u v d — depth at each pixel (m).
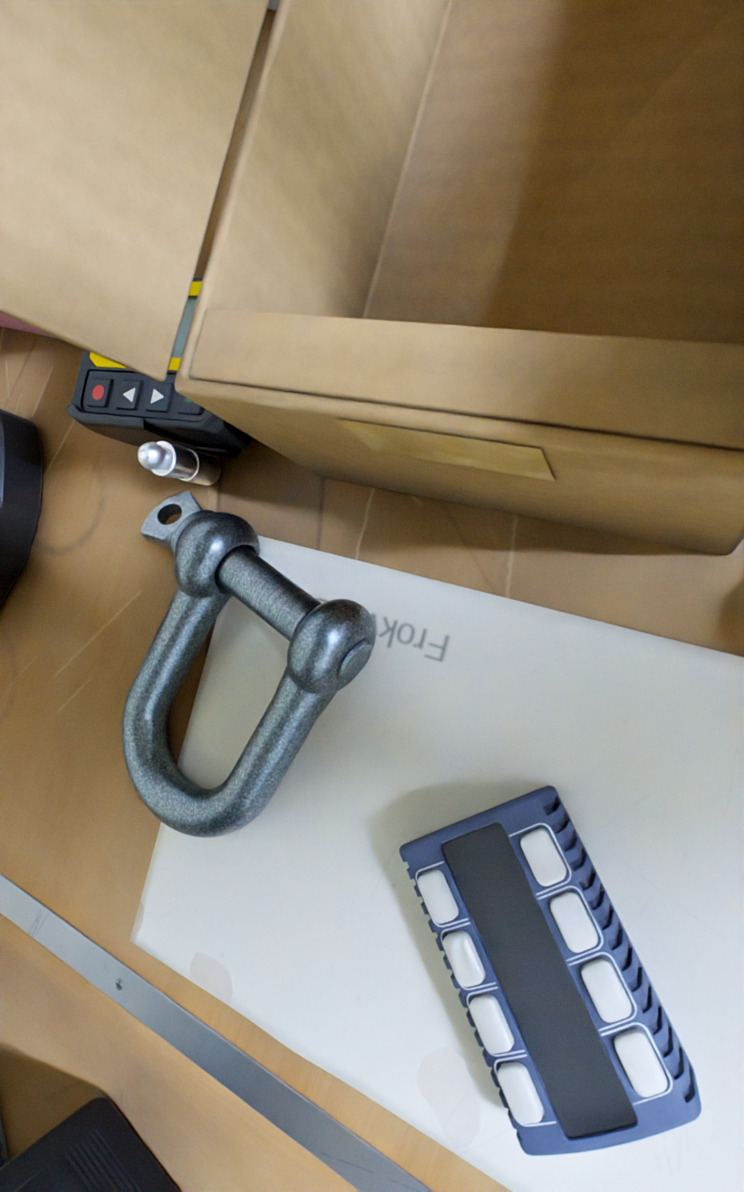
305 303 0.186
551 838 0.164
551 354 0.117
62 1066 0.239
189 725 0.231
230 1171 0.206
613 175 0.187
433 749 0.194
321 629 0.179
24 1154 0.198
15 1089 0.247
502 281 0.197
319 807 0.207
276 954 0.207
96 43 0.130
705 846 0.162
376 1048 0.191
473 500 0.186
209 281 0.152
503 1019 0.161
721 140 0.176
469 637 0.193
